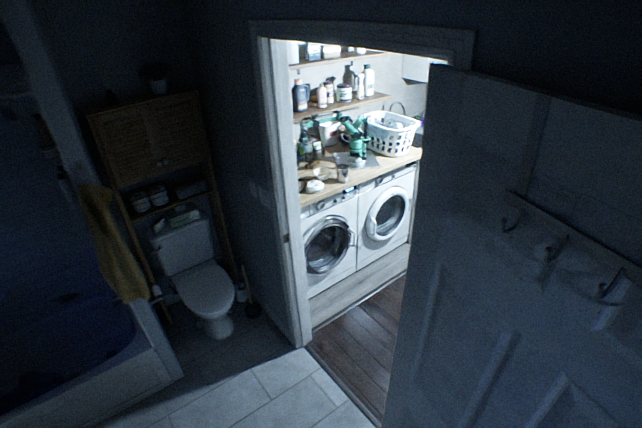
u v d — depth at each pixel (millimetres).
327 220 2531
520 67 619
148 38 1949
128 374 1983
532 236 594
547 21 549
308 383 2222
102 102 1940
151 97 1947
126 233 2373
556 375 602
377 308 2761
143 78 2031
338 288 2969
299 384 2217
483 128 635
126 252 1573
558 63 561
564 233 521
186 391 2171
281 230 1890
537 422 681
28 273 2037
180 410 2056
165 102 1956
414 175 3052
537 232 581
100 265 1589
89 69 1824
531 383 666
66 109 1262
